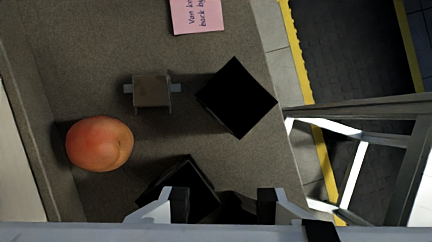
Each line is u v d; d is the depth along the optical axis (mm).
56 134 415
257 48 450
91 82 427
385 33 1417
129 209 437
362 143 1272
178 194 157
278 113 456
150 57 435
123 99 432
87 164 359
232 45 447
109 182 433
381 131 1427
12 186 317
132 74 433
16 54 373
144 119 436
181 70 440
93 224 118
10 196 309
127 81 432
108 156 361
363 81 1411
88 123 364
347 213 1194
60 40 422
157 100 409
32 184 353
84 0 424
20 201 323
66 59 423
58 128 424
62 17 421
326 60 1390
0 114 333
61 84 423
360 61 1407
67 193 397
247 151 453
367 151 1423
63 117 425
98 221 433
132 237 109
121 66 431
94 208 432
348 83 1405
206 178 419
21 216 317
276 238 109
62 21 421
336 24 1391
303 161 1395
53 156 389
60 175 393
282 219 147
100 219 433
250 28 449
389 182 1437
